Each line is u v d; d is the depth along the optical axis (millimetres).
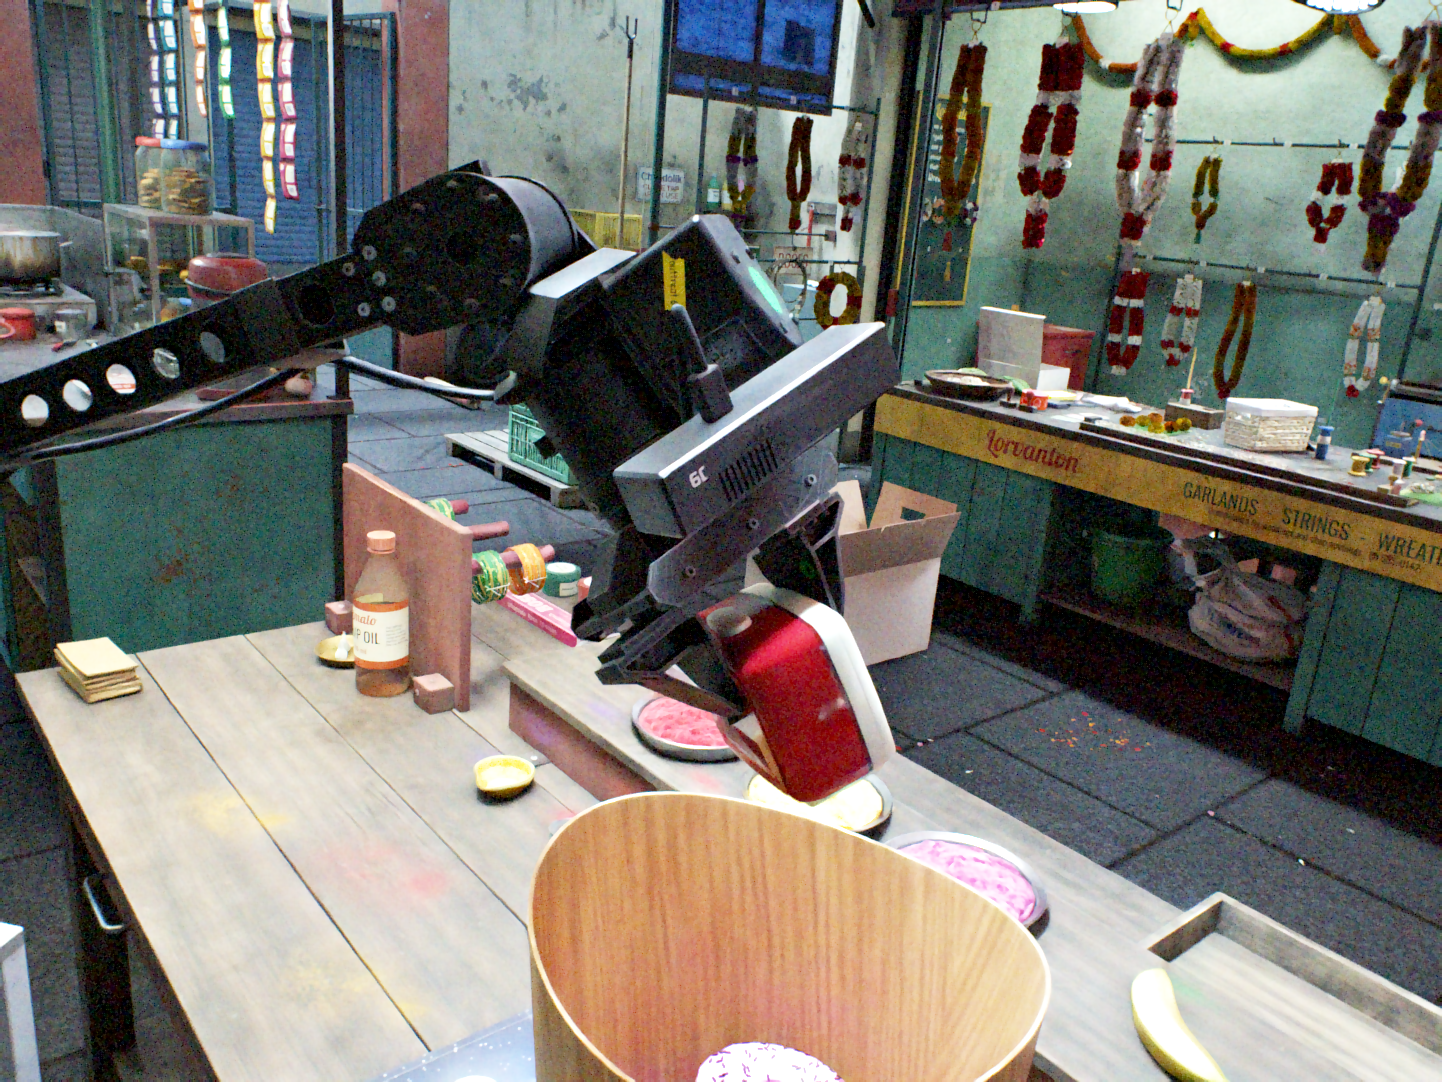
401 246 473
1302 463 3498
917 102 5822
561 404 482
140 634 2450
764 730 487
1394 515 3009
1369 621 3113
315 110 7344
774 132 8265
